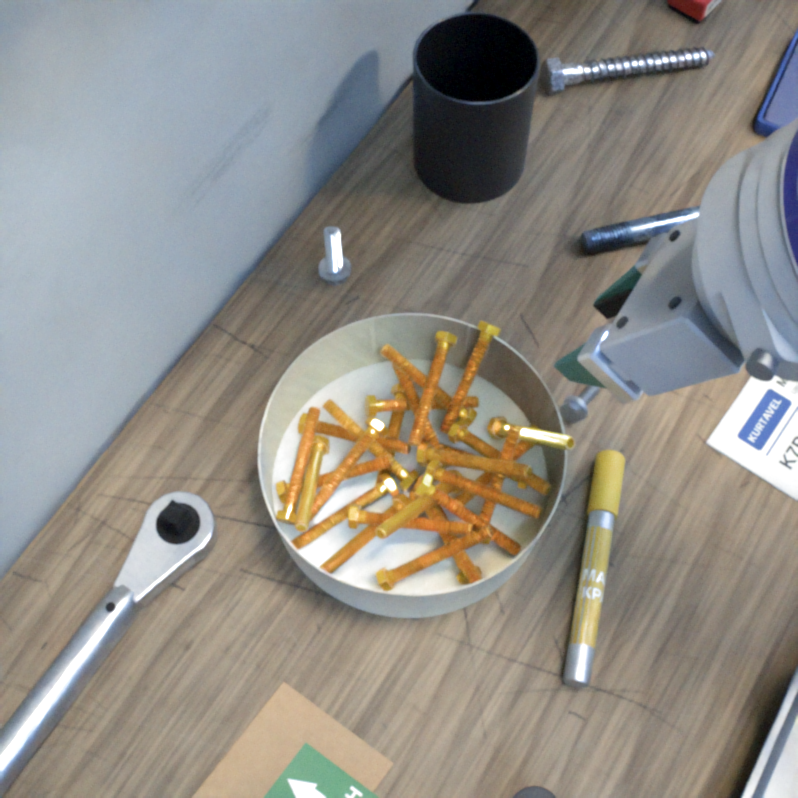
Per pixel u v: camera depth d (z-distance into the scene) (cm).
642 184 81.6
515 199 81.0
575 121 84.4
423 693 64.7
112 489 70.8
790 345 41.6
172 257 69.7
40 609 67.1
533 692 64.6
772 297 40.7
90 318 64.9
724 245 42.3
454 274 78.0
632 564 68.2
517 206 80.7
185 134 64.4
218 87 65.0
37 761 62.9
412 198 81.1
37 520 70.4
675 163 82.5
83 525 69.6
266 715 63.9
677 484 70.6
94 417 70.6
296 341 75.6
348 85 79.4
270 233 80.0
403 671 65.3
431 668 65.4
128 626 65.5
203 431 72.6
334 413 69.3
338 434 70.4
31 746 61.7
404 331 71.9
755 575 67.8
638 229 77.8
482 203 80.9
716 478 70.8
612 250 78.9
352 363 73.2
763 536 68.9
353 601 65.8
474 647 65.9
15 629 66.6
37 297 59.4
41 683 62.9
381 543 68.2
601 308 59.0
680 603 67.0
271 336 75.8
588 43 88.2
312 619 66.8
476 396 71.9
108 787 62.3
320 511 69.3
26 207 55.0
